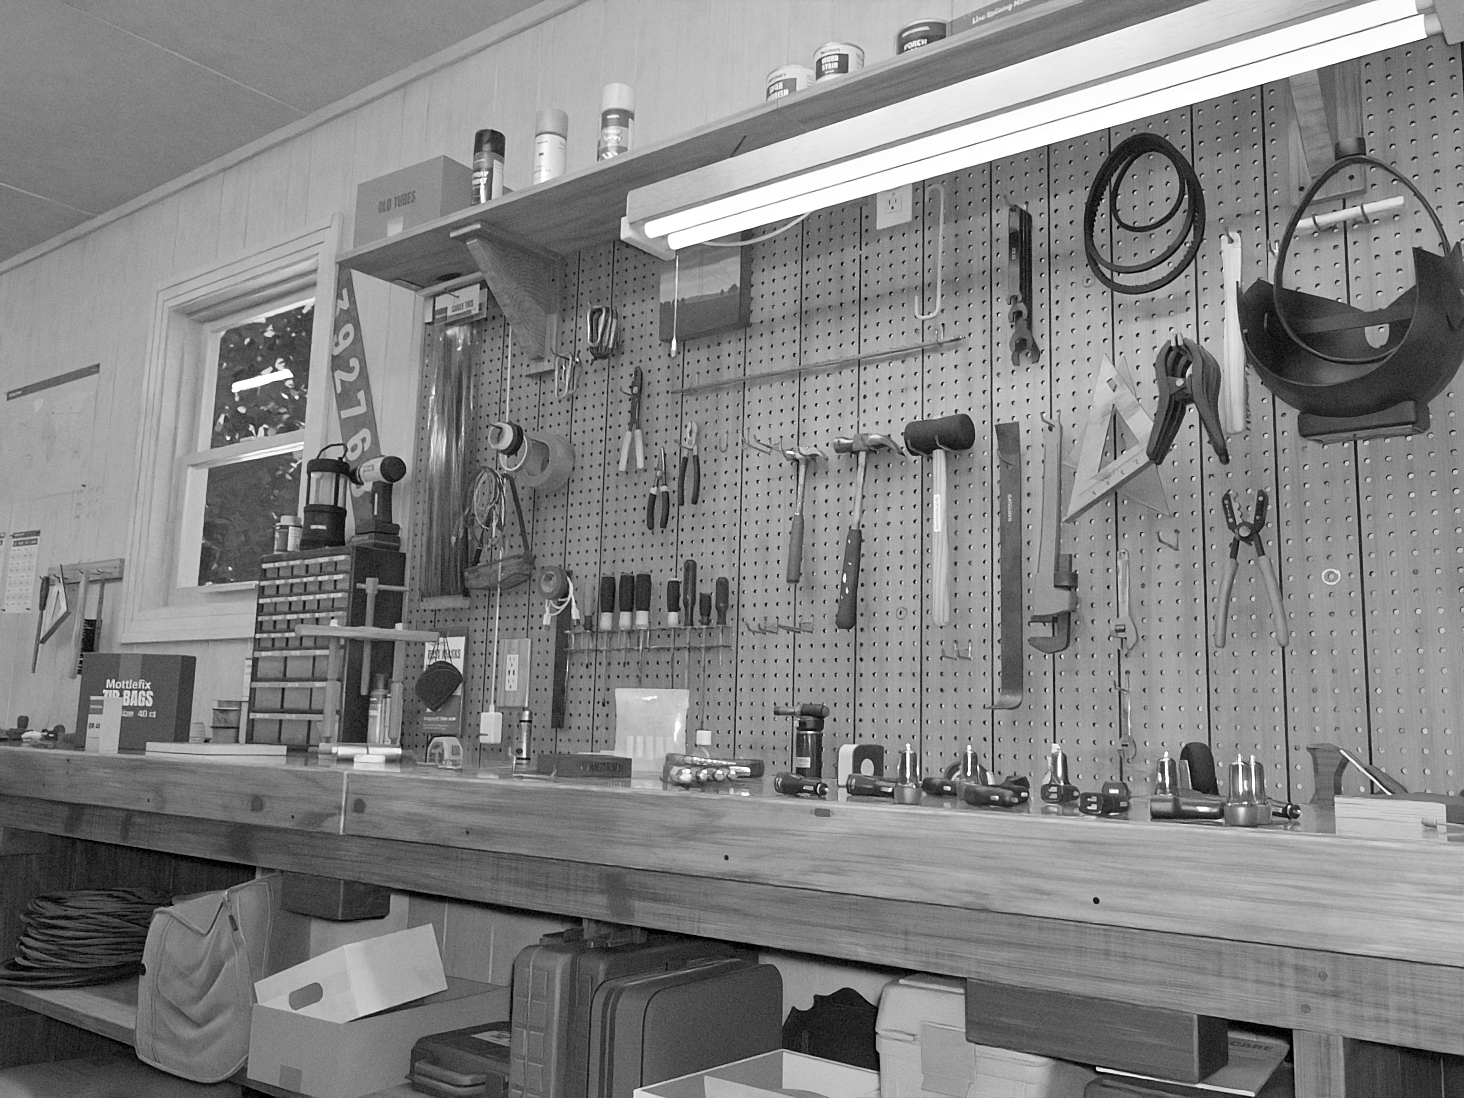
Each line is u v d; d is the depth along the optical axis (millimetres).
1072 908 1111
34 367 4370
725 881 1364
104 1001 2296
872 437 2104
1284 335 1665
